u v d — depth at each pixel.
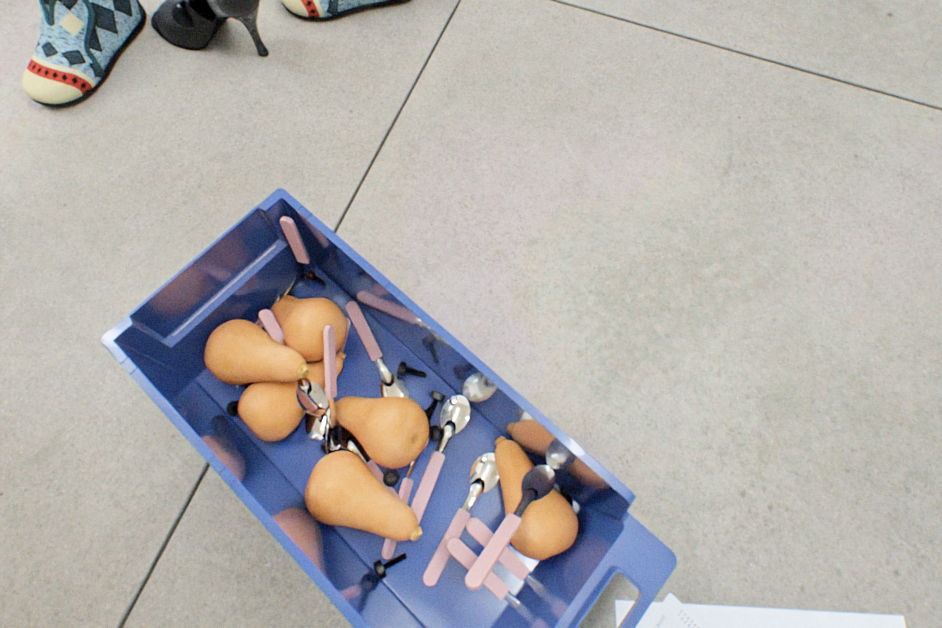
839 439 0.627
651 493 0.606
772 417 0.637
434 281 0.705
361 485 0.553
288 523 0.473
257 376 0.581
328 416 0.634
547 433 0.483
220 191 0.758
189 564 0.582
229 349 0.583
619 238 0.727
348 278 0.621
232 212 0.745
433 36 0.866
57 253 0.723
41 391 0.653
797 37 0.862
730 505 0.601
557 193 0.754
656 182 0.761
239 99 0.819
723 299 0.694
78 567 0.581
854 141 0.785
